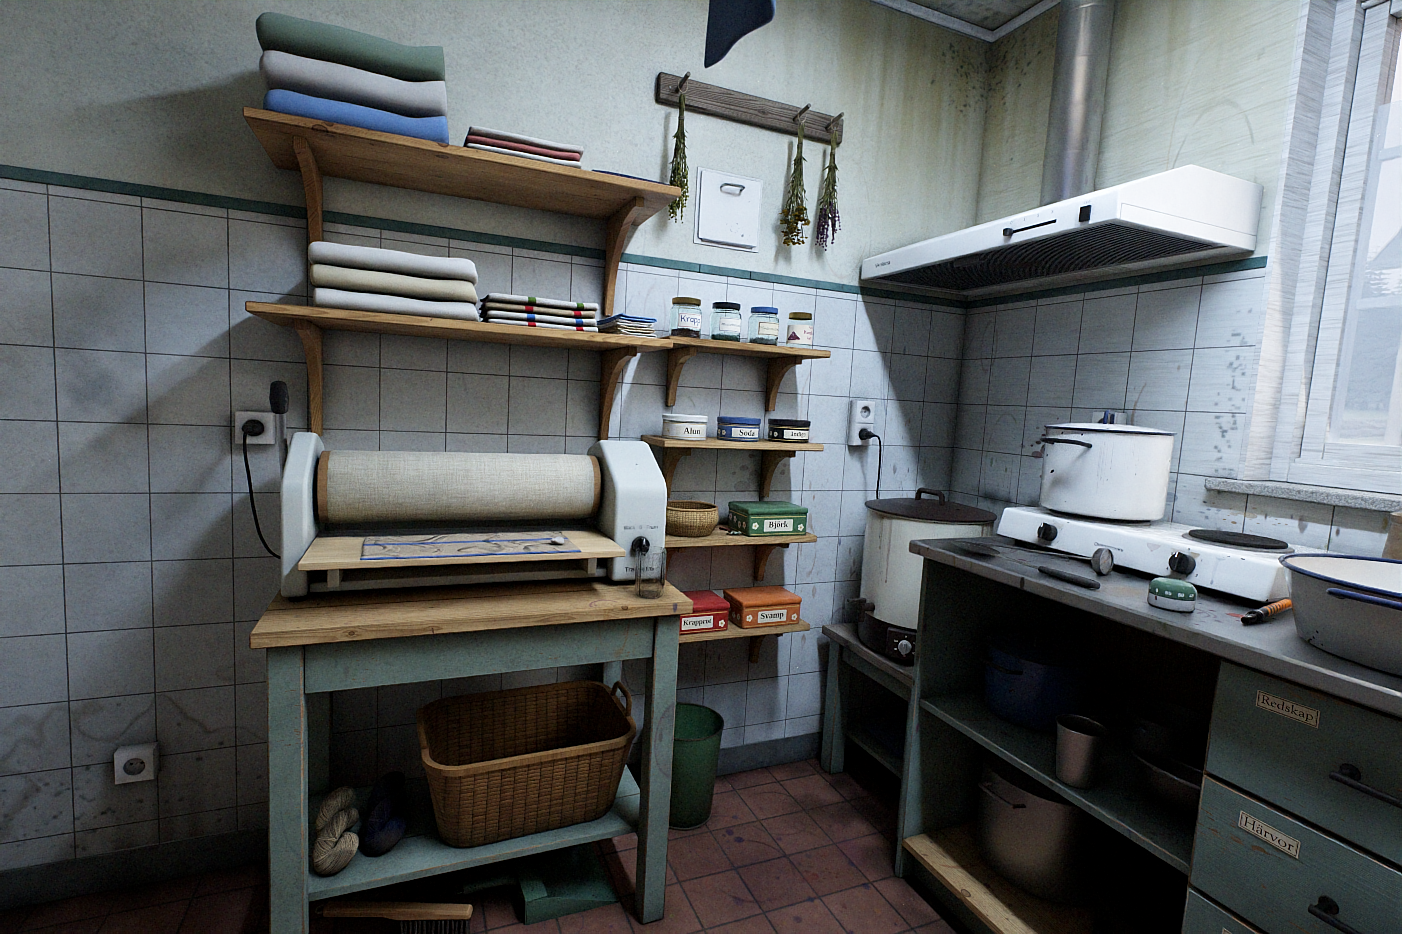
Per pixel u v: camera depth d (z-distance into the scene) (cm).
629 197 150.9
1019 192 202.6
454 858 134.5
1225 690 96.5
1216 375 152.1
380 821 137.0
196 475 144.4
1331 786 85.3
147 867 148.7
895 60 200.0
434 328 133.3
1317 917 83.7
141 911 141.5
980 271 182.4
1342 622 87.7
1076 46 167.7
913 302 212.8
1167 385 162.0
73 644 139.5
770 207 189.7
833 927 147.3
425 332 144.4
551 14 161.4
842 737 208.5
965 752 167.7
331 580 123.5
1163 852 107.3
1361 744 82.6
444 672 123.6
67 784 141.9
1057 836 142.3
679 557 191.2
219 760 152.3
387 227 152.7
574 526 155.9
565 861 163.2
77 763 142.1
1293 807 88.9
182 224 138.5
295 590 123.2
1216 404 152.0
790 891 157.5
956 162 213.0
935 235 213.1
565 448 174.9
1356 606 85.5
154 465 141.4
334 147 128.9
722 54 72.0
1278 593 111.0
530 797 139.8
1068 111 169.4
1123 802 120.3
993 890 146.5
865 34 195.1
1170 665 158.9
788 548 205.2
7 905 139.8
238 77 139.3
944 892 155.6
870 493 214.9
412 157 132.2
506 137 137.9
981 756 170.0
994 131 211.6
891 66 199.7
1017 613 169.2
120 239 134.9
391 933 139.3
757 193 186.5
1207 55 154.6
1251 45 146.5
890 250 207.1
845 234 200.2
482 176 141.6
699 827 179.3
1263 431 147.9
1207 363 153.9
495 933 140.7
